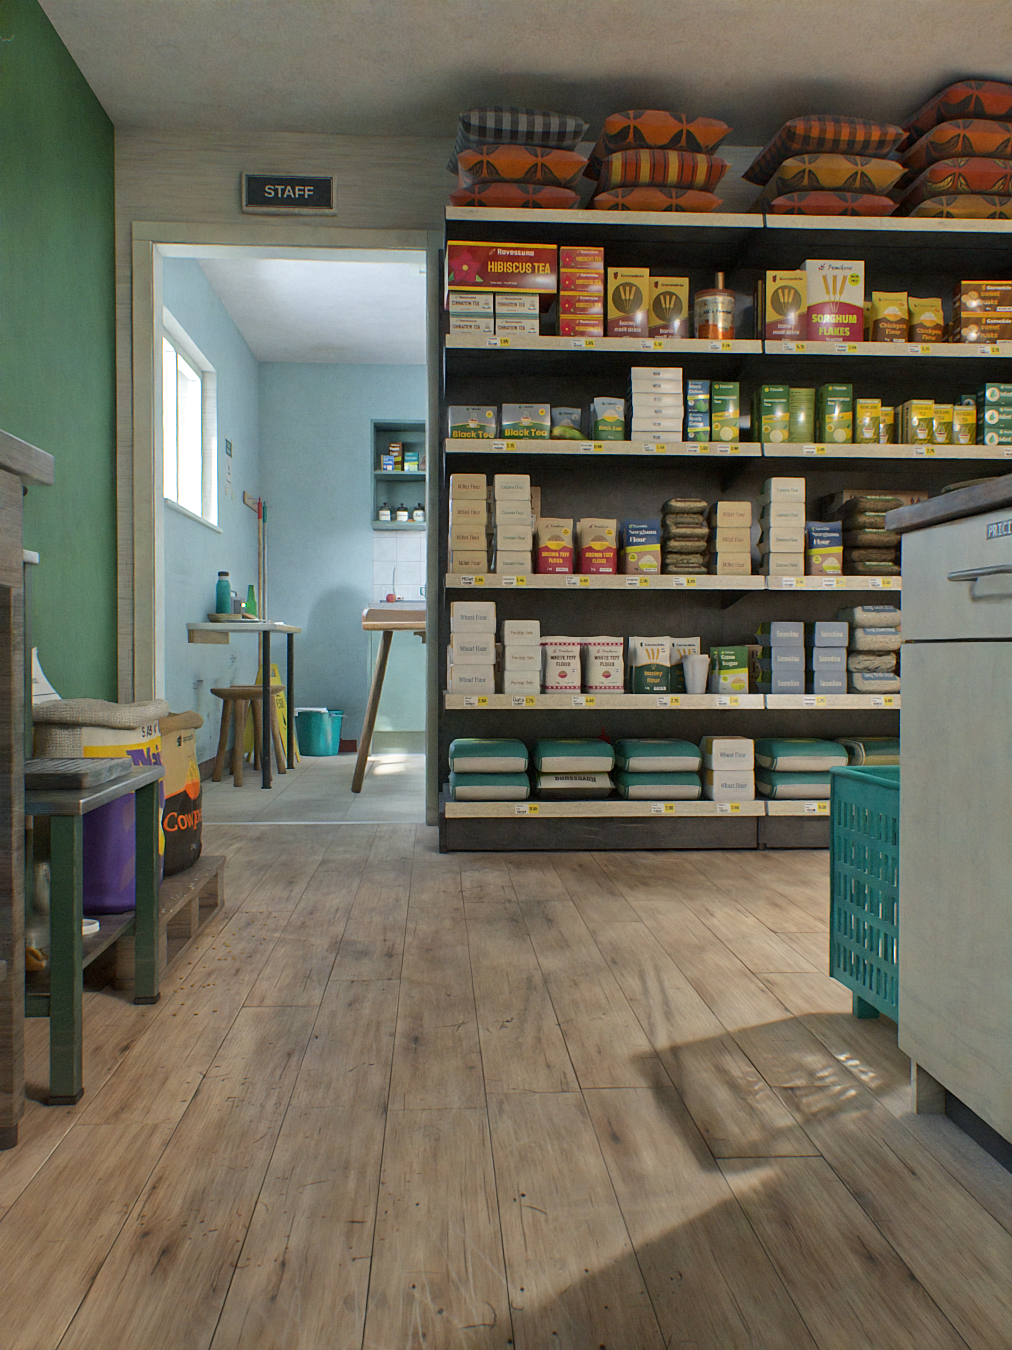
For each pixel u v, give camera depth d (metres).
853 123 3.755
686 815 3.669
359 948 2.510
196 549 5.578
